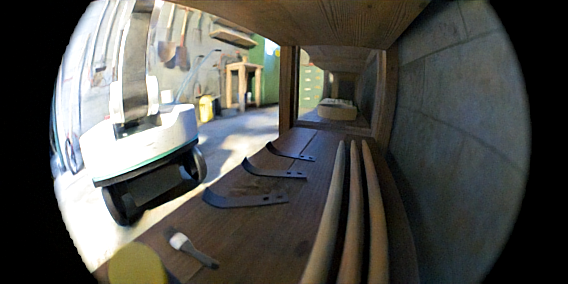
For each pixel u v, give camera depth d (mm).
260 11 325
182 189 562
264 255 180
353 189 303
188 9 1235
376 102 803
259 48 2845
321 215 267
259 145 1135
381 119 658
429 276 107
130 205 352
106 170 196
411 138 438
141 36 268
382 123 661
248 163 417
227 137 1288
